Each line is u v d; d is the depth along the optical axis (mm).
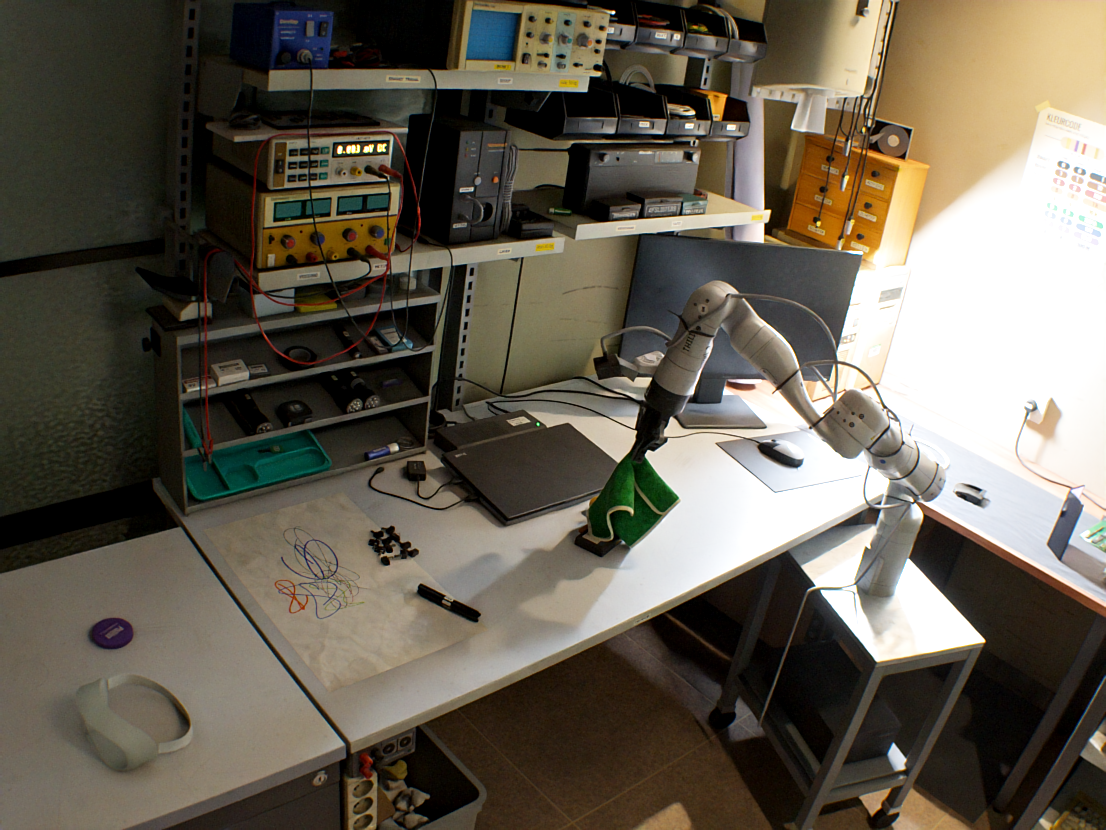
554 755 2244
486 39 1495
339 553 1683
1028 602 2597
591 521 1862
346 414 1864
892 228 2574
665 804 2138
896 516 1887
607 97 1940
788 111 2841
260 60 1341
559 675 2519
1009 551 2046
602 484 2002
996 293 2522
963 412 2674
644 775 2219
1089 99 2182
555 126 1872
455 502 1900
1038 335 2445
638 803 2132
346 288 1791
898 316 2785
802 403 1552
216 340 1749
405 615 1556
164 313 1602
